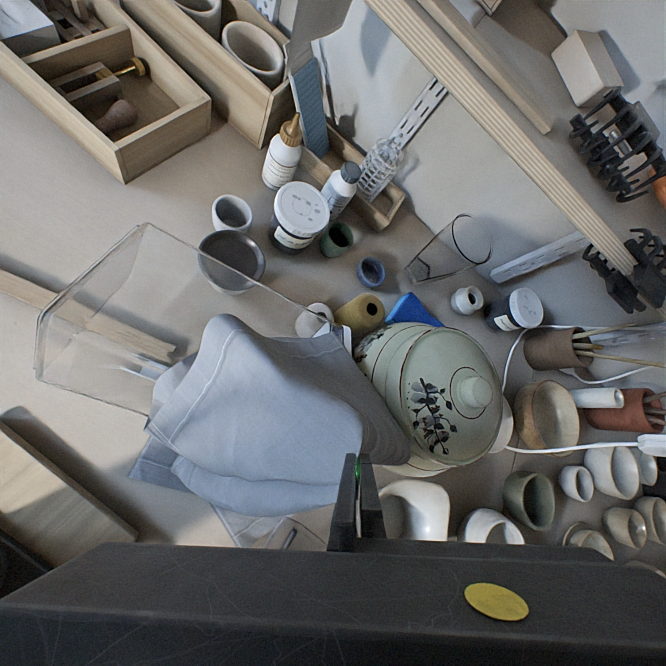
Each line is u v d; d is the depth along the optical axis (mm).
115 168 365
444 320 565
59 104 326
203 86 433
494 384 330
